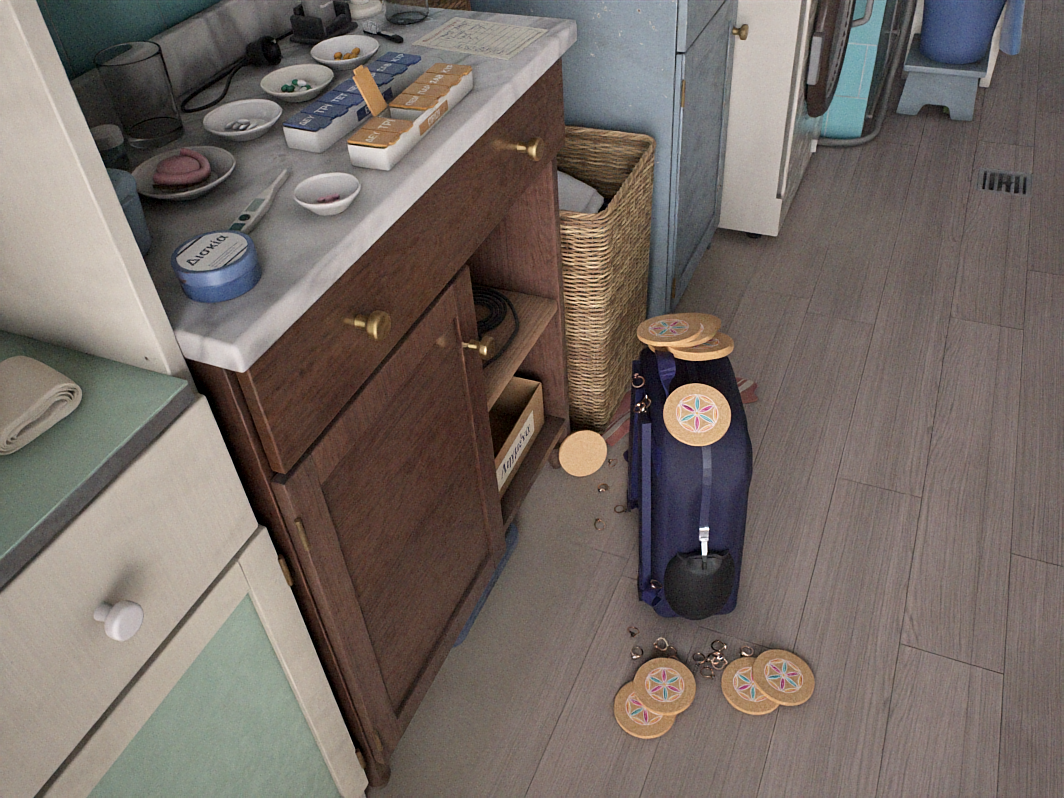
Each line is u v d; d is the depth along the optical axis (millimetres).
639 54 1646
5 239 711
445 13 1265
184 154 925
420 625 1241
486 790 1301
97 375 748
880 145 2672
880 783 1273
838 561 1562
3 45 571
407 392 1053
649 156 1634
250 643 914
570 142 1739
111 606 700
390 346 978
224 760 918
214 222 866
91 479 665
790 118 2075
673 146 1740
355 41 1166
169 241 845
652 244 1899
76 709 701
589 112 1762
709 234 2178
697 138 1869
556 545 1627
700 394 1294
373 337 891
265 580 901
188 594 796
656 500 1326
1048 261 2182
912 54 2757
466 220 1079
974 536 1583
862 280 2172
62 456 677
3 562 610
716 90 1932
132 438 694
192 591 800
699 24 1659
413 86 1011
